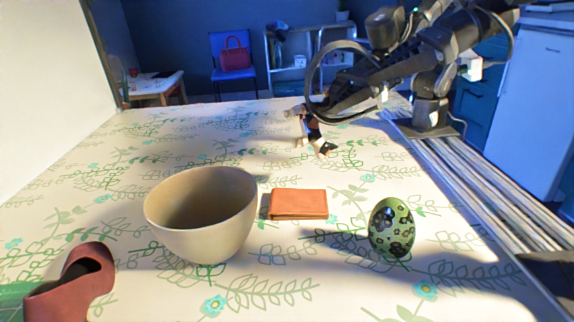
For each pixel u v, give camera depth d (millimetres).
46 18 921
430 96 813
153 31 3255
